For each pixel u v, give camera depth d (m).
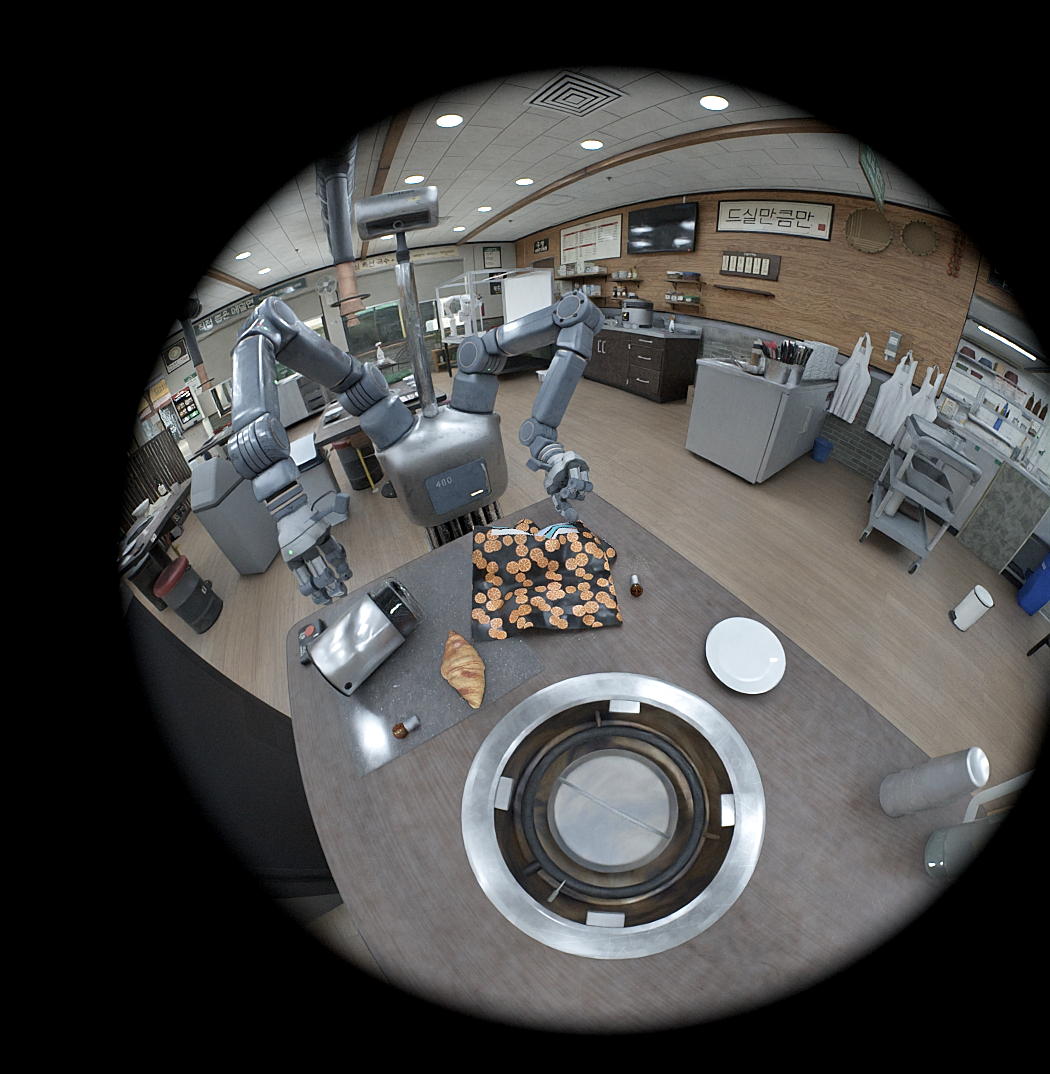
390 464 0.711
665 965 0.159
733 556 1.667
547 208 2.872
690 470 2.341
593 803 0.397
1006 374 2.455
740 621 0.502
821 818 0.272
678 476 2.266
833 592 1.475
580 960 0.167
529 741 0.401
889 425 2.043
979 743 0.708
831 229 1.486
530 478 2.199
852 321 1.891
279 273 2.125
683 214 2.318
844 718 0.374
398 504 1.977
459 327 5.337
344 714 0.358
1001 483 1.357
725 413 2.078
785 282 2.150
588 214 3.179
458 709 0.395
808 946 0.144
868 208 1.099
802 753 0.346
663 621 0.521
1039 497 1.053
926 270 1.103
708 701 0.417
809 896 0.197
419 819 0.276
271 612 1.234
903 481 1.466
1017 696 0.787
